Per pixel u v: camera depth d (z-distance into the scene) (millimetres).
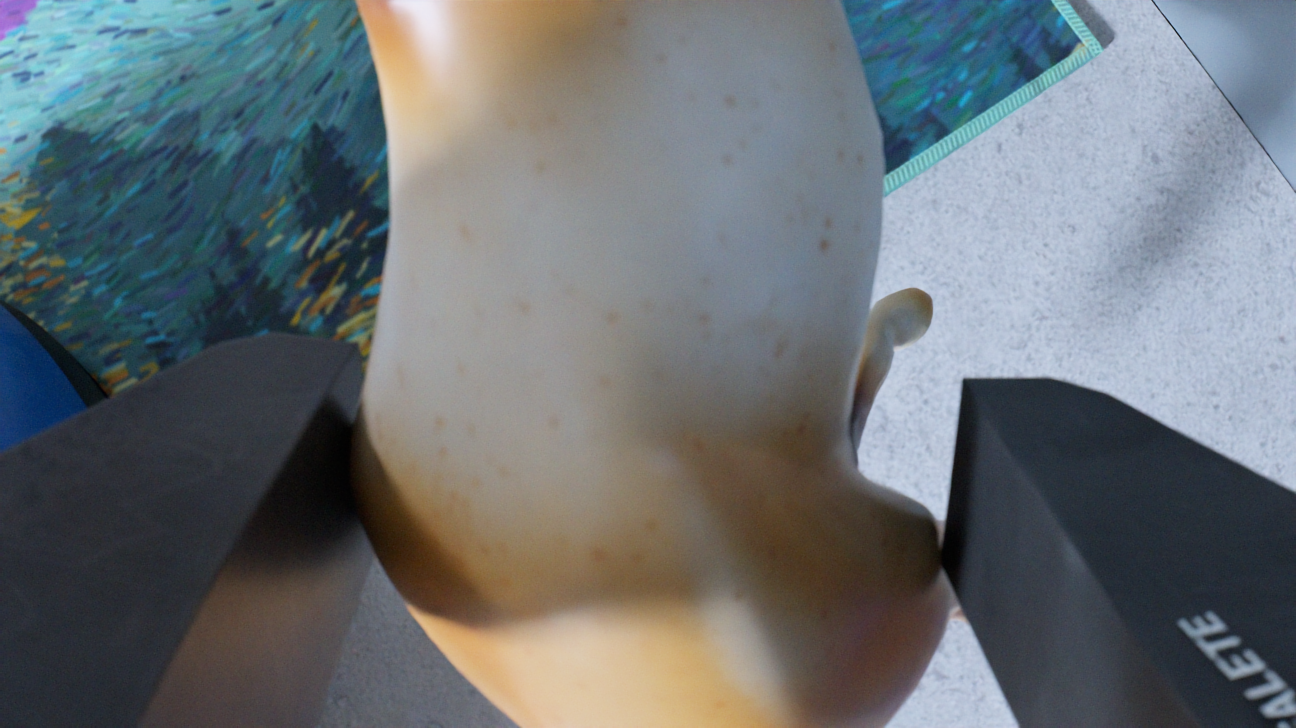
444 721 190
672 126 81
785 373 85
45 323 195
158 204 219
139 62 231
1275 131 298
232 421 71
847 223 92
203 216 222
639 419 74
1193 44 311
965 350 263
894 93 283
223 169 228
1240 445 267
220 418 71
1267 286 289
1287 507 83
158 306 208
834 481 93
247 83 239
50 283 199
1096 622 70
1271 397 275
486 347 75
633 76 81
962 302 268
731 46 87
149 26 236
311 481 74
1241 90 302
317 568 71
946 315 265
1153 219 289
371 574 202
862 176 96
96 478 55
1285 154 299
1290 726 53
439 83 78
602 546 70
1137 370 270
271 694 54
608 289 76
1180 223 291
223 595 51
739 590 74
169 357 204
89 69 226
